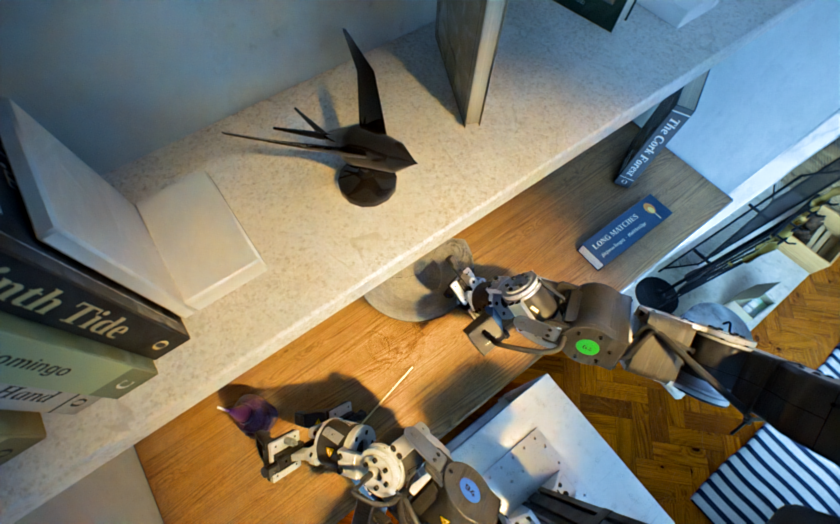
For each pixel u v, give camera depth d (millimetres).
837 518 271
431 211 365
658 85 438
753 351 409
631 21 485
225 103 406
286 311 322
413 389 662
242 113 416
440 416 644
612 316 458
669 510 1242
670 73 446
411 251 349
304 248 347
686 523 1227
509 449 885
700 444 1324
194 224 332
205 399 653
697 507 1246
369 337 700
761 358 399
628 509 837
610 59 455
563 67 449
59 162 245
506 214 813
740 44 485
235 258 318
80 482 493
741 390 409
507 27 479
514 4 498
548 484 822
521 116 416
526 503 814
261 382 666
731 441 1328
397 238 352
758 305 1458
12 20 266
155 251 316
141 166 385
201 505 589
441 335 702
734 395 414
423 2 459
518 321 482
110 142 366
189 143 398
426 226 358
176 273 312
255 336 313
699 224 805
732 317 1240
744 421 389
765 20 488
